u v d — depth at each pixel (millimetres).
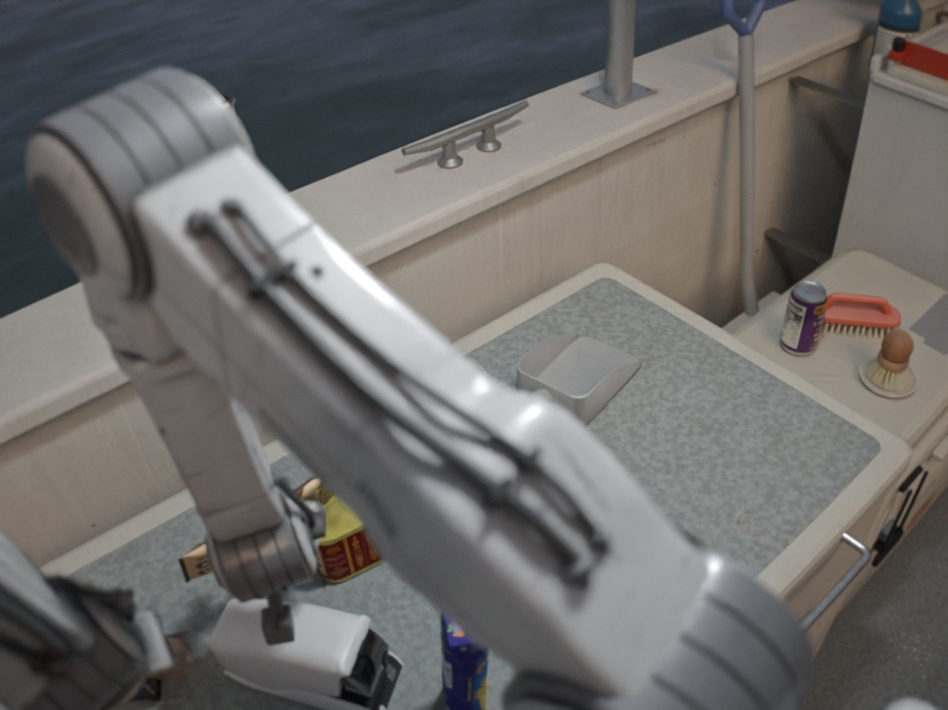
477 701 724
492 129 1327
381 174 1299
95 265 349
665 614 297
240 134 373
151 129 343
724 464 994
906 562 1528
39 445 971
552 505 298
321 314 327
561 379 1132
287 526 537
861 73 1940
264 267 332
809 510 926
